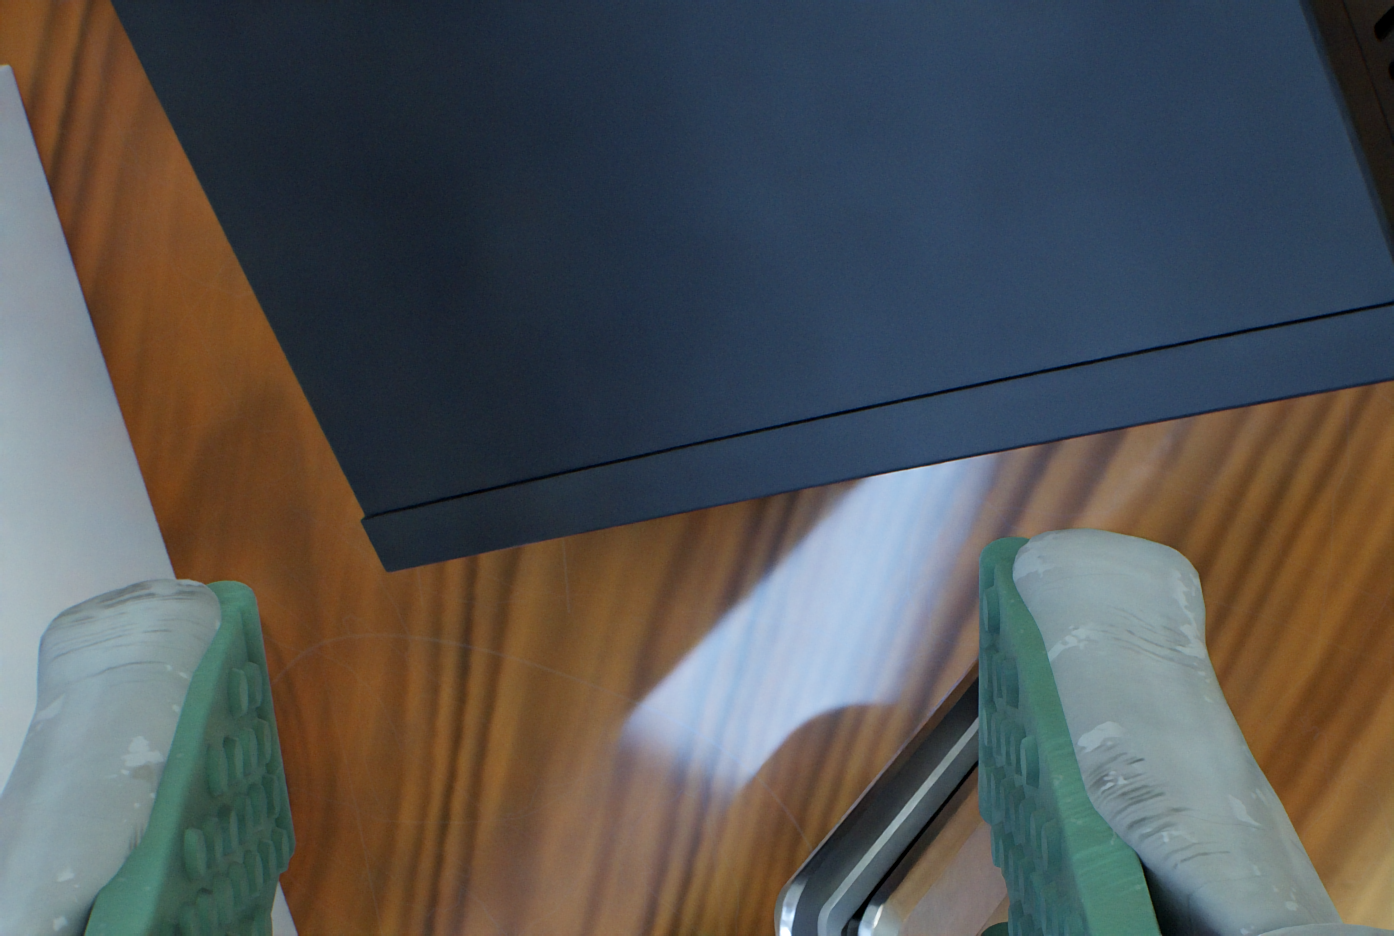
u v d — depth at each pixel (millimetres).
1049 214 388
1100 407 402
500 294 444
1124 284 389
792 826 546
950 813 442
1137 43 366
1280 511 452
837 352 419
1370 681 463
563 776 569
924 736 459
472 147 429
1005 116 382
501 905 601
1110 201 382
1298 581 458
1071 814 149
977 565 488
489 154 428
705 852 562
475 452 466
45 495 553
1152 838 145
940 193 394
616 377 443
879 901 425
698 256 421
